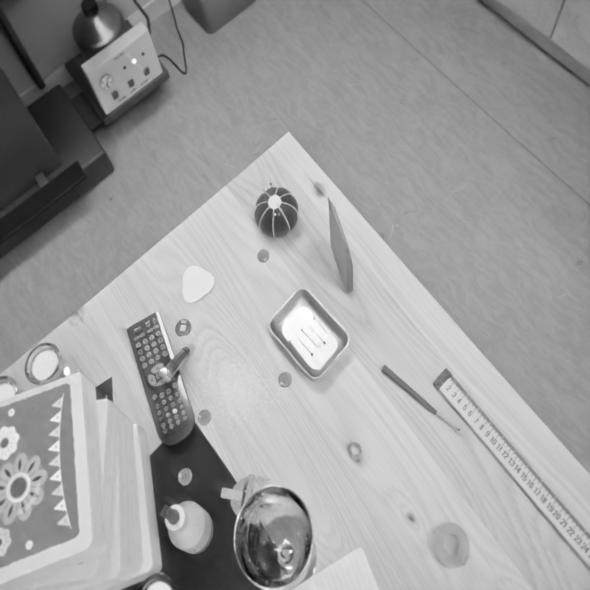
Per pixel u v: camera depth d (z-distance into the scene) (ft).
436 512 2.344
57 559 1.800
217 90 7.349
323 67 7.309
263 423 2.561
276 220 2.813
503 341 5.674
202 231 2.989
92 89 6.584
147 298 2.870
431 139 6.702
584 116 6.592
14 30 6.843
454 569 2.259
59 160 6.641
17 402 2.022
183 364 2.712
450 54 7.164
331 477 2.440
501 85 6.892
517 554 2.258
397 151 6.688
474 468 2.394
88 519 1.837
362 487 2.411
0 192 6.369
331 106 7.052
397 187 6.497
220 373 2.674
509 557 2.256
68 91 7.605
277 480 2.459
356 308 2.729
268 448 2.516
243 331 2.745
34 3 6.812
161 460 2.542
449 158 6.573
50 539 1.826
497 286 5.905
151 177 6.921
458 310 5.848
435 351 2.606
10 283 6.544
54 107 7.066
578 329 5.643
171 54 7.677
